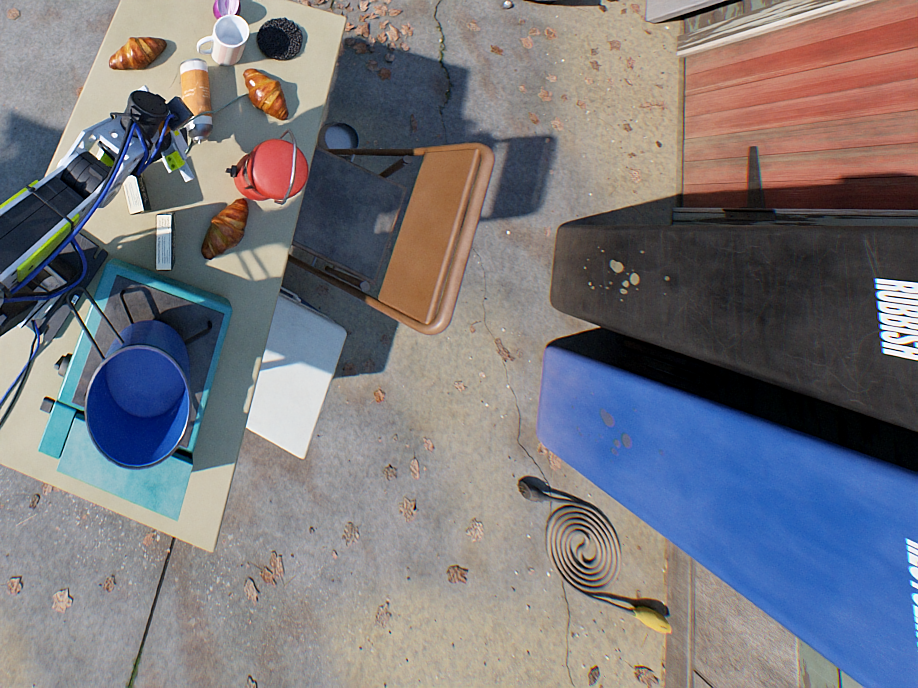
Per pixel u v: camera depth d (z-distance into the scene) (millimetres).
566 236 1318
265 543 1150
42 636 1095
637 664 1076
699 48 1494
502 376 1265
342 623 1101
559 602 1112
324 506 1173
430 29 1602
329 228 952
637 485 926
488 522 1162
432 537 1153
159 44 765
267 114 756
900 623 581
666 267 1013
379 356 1281
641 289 1051
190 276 677
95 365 573
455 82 1539
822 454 694
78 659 1081
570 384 1149
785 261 813
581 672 1072
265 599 1115
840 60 1145
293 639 1092
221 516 587
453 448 1212
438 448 1212
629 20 1612
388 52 1575
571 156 1459
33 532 1158
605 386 1059
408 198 1418
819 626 643
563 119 1498
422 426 1228
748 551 737
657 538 1151
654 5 1588
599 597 1115
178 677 1071
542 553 1142
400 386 1258
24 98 1525
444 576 1128
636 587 1121
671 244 1019
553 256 1364
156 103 455
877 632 595
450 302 583
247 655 1083
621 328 1074
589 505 1173
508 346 1288
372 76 1547
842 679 837
